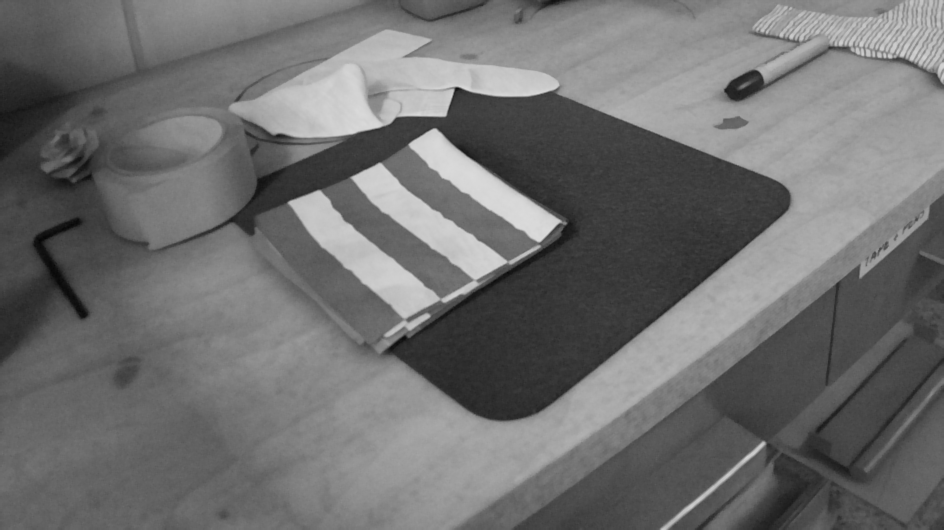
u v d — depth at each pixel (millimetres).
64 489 350
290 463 383
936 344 1409
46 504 341
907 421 1222
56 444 374
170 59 803
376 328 460
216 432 396
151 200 519
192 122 608
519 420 420
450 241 532
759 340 513
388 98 735
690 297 513
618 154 659
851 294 635
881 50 828
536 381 441
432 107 718
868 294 658
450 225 548
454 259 516
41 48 707
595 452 421
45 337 443
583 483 453
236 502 358
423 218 554
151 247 528
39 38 704
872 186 625
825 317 614
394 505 366
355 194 569
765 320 511
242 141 581
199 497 358
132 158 583
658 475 500
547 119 708
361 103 689
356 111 686
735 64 817
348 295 482
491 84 760
